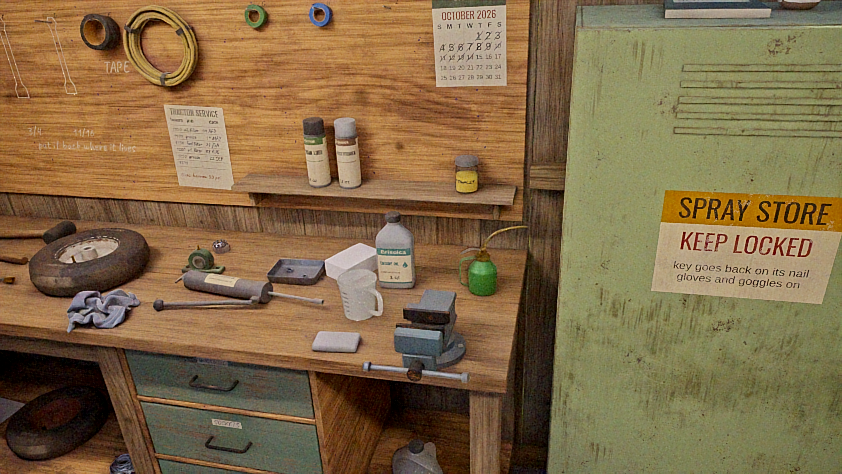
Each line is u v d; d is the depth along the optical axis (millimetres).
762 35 1086
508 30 1622
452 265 1829
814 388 1362
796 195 1191
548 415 2169
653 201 1261
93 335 1578
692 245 1282
